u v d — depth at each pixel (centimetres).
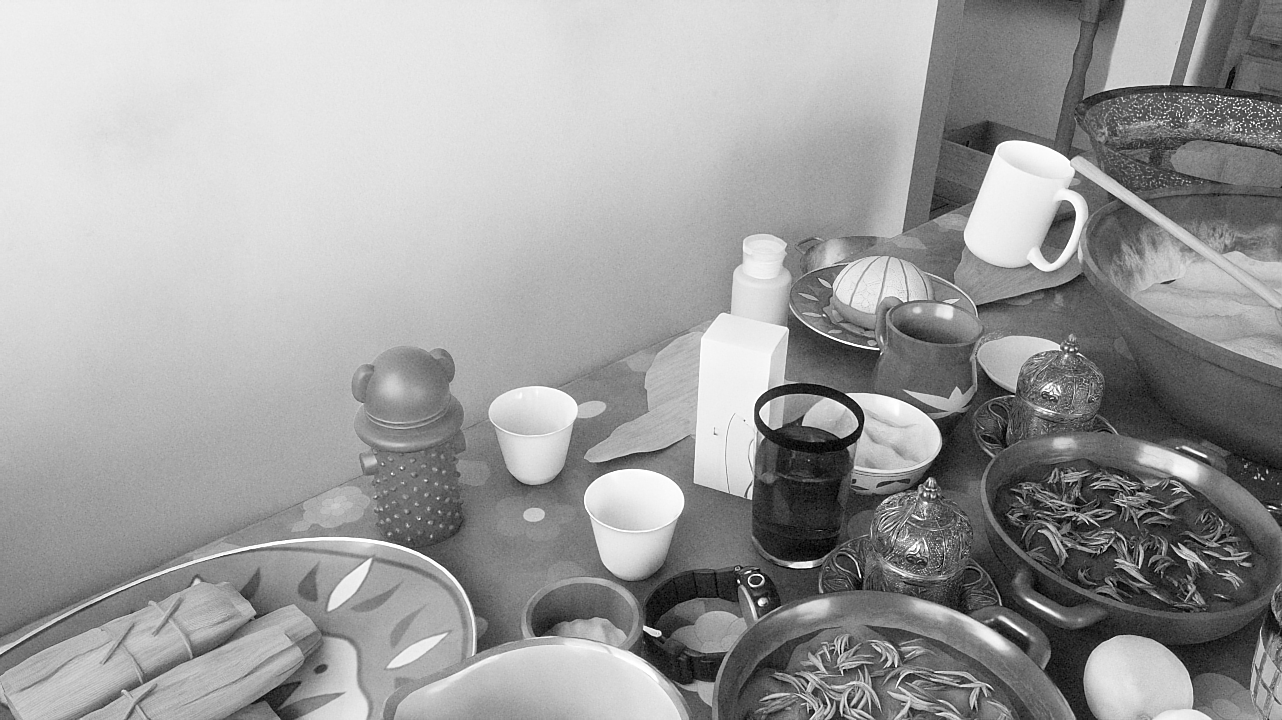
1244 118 143.8
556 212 137.9
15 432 102.1
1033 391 86.2
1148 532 74.9
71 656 62.5
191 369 111.9
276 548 75.3
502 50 122.5
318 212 114.7
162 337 108.4
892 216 193.4
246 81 103.9
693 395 97.8
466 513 83.2
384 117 115.6
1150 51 254.6
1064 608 66.7
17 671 63.5
